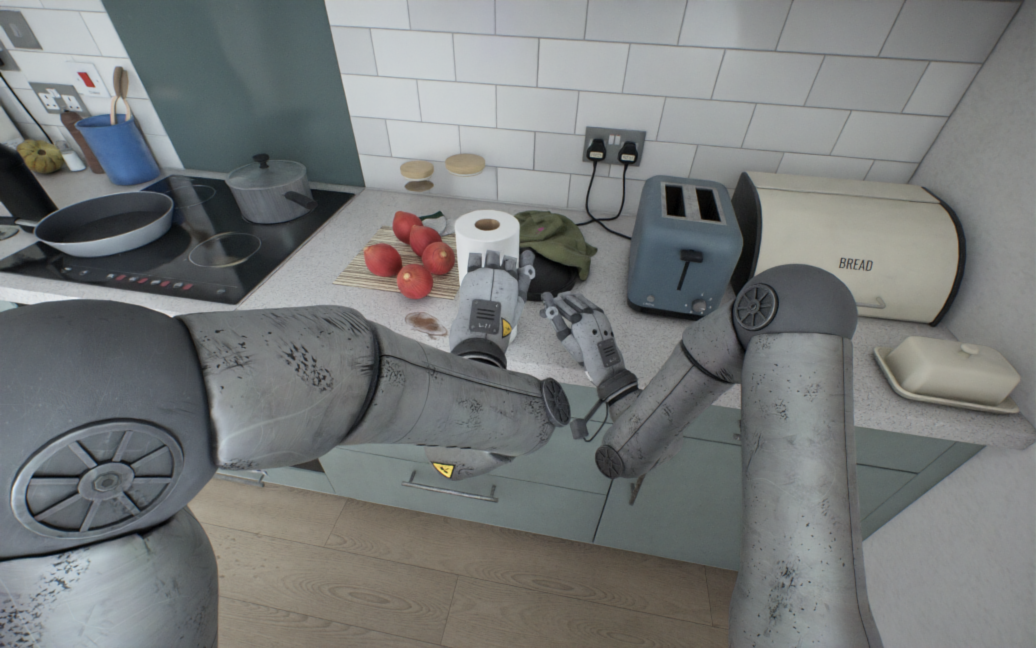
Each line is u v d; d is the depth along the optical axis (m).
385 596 1.275
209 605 0.197
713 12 0.880
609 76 0.985
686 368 0.459
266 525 1.420
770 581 0.325
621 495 1.061
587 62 0.974
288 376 0.187
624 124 1.045
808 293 0.353
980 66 0.863
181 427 0.155
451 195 1.246
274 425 0.182
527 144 1.115
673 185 0.886
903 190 0.911
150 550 0.159
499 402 0.311
